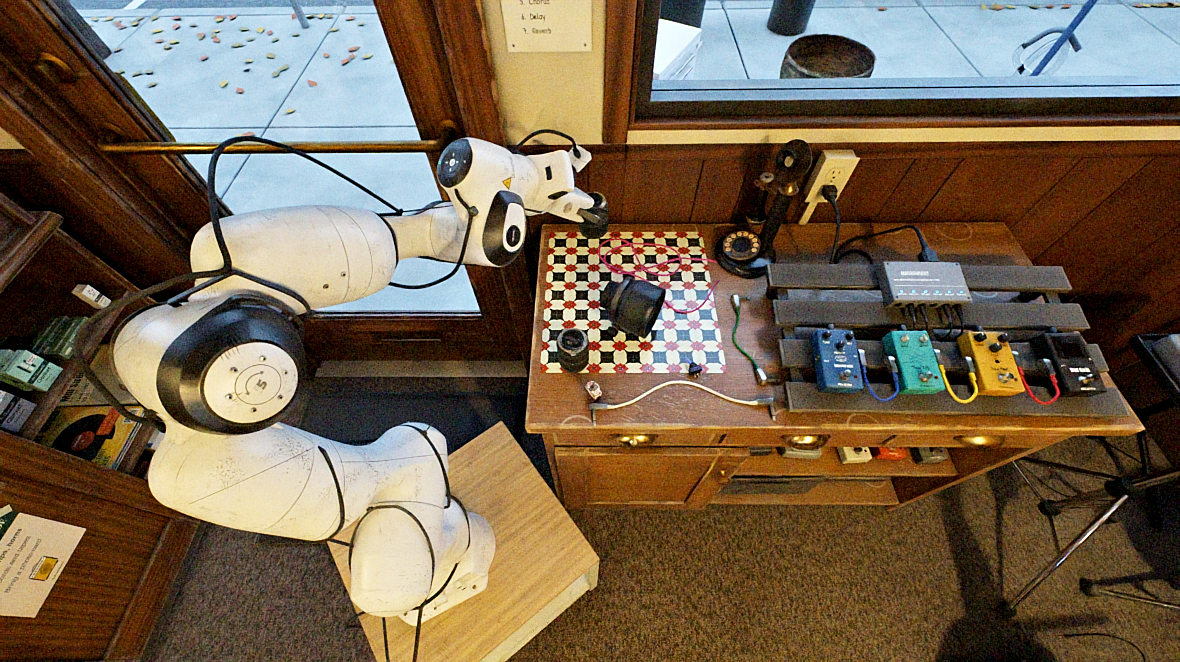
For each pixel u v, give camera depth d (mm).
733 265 1050
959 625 1359
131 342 391
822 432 873
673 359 938
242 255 410
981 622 1362
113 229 1194
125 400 1334
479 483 1003
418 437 661
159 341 371
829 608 1388
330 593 1430
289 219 447
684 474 1170
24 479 1021
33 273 1192
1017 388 813
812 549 1476
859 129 938
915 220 1142
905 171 1021
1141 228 1155
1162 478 1102
